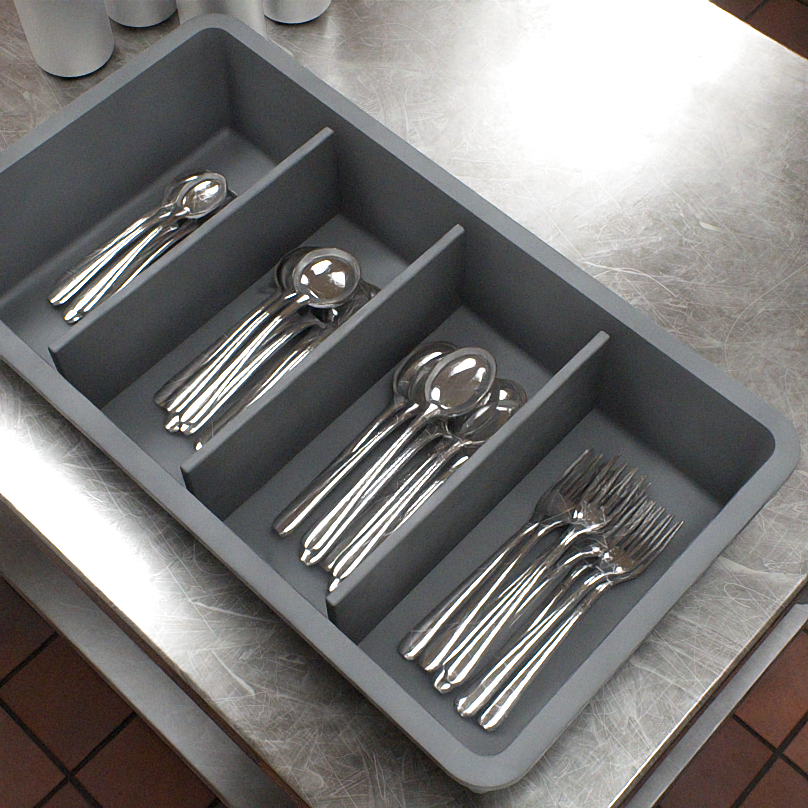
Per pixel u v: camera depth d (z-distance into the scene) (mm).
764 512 910
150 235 981
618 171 1058
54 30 1058
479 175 1057
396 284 890
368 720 840
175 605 878
